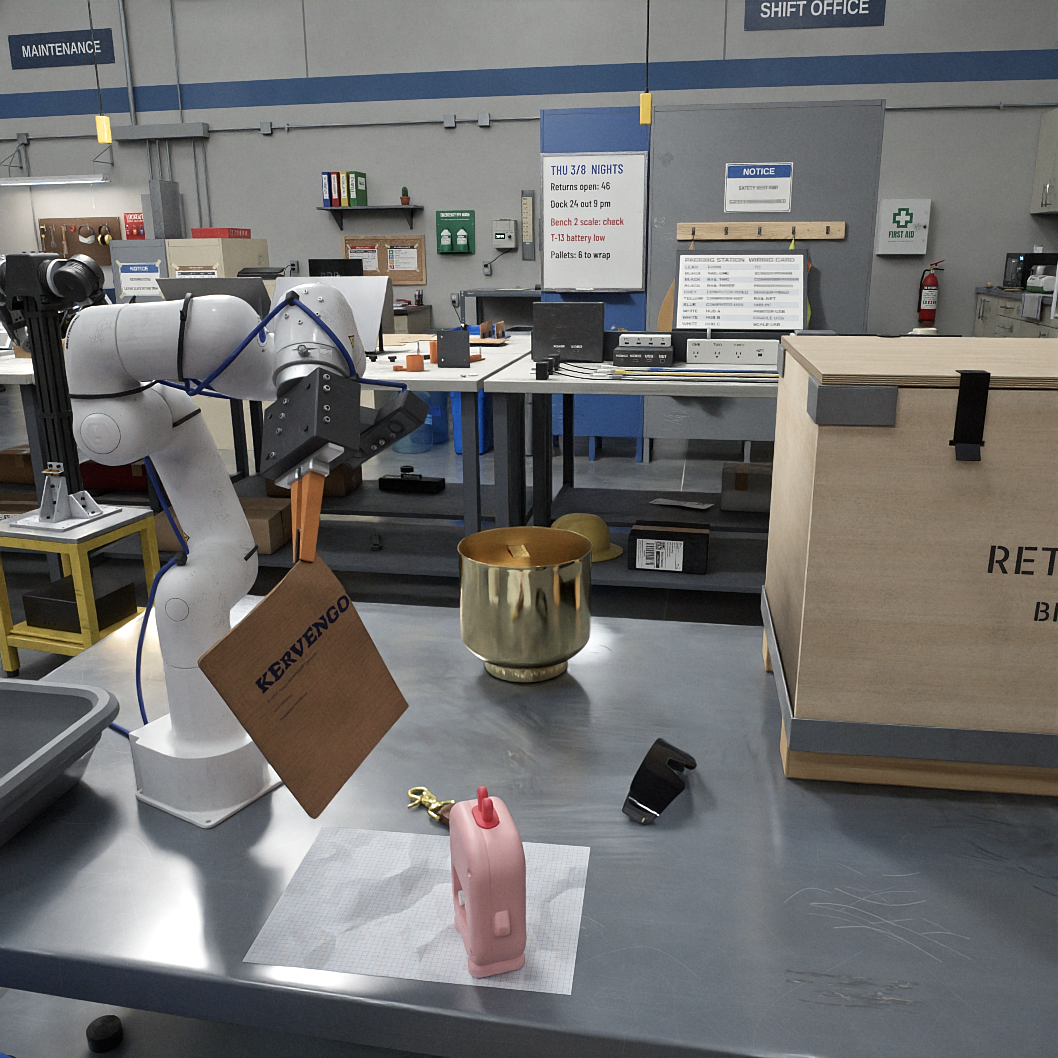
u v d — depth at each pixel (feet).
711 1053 2.442
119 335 3.050
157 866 3.183
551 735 4.036
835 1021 2.518
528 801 3.553
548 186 17.265
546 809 3.501
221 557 3.509
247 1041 4.163
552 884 3.082
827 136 16.232
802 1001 2.588
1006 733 3.362
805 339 4.282
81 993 2.802
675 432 18.156
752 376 9.266
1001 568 3.215
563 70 26.075
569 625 4.390
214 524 3.658
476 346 12.313
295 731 2.802
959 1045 2.432
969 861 3.172
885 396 3.106
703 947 2.796
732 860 3.197
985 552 3.209
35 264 8.347
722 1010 2.561
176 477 3.619
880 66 24.634
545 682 4.531
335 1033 2.659
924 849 3.240
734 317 10.477
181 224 20.013
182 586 3.295
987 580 3.234
